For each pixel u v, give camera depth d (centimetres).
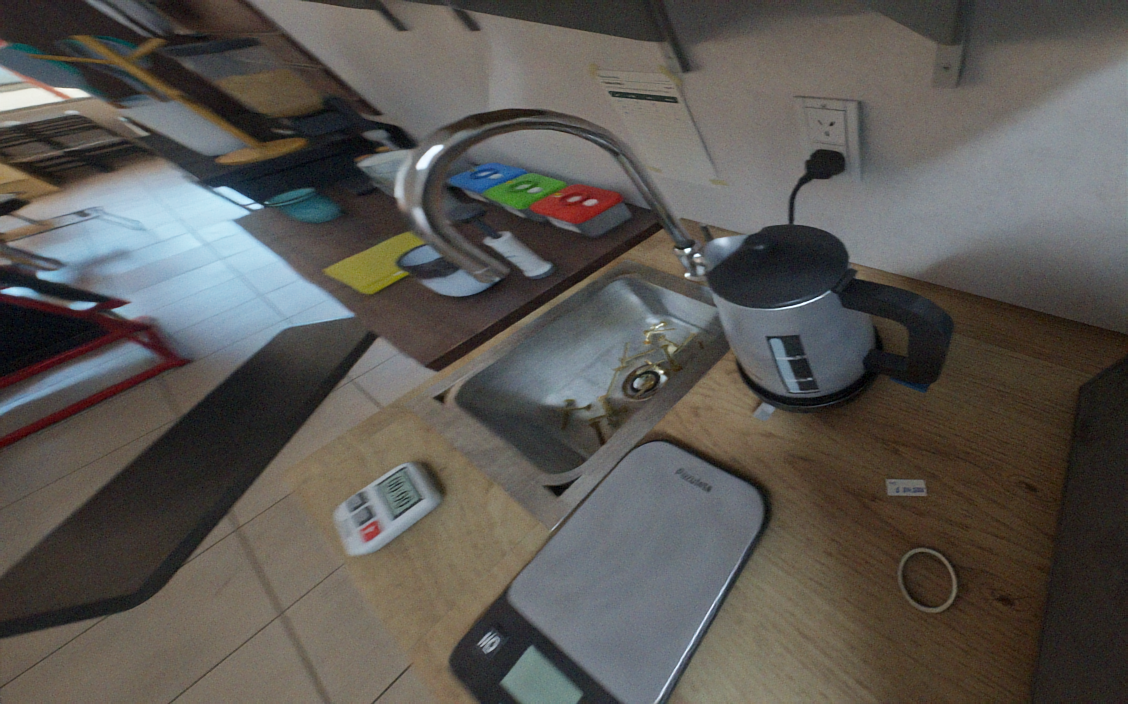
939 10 23.4
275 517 110.9
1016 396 40.7
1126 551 21.1
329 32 79.2
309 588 96.9
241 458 124.4
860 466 36.5
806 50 34.9
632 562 30.6
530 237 73.4
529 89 62.0
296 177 99.7
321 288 65.8
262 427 132.9
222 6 90.4
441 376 48.9
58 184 357.4
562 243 70.8
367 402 139.6
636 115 54.2
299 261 73.2
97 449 133.2
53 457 132.1
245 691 83.3
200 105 89.6
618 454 39.1
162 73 124.5
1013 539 31.2
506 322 57.4
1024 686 25.1
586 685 25.8
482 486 37.8
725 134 49.3
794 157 47.0
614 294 62.1
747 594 29.9
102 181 355.0
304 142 101.6
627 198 79.4
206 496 115.6
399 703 80.0
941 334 26.3
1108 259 38.5
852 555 31.2
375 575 32.8
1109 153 30.4
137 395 150.8
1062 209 36.3
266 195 96.9
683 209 71.9
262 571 100.6
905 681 25.7
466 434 42.2
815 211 54.0
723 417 41.5
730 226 69.0
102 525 111.4
